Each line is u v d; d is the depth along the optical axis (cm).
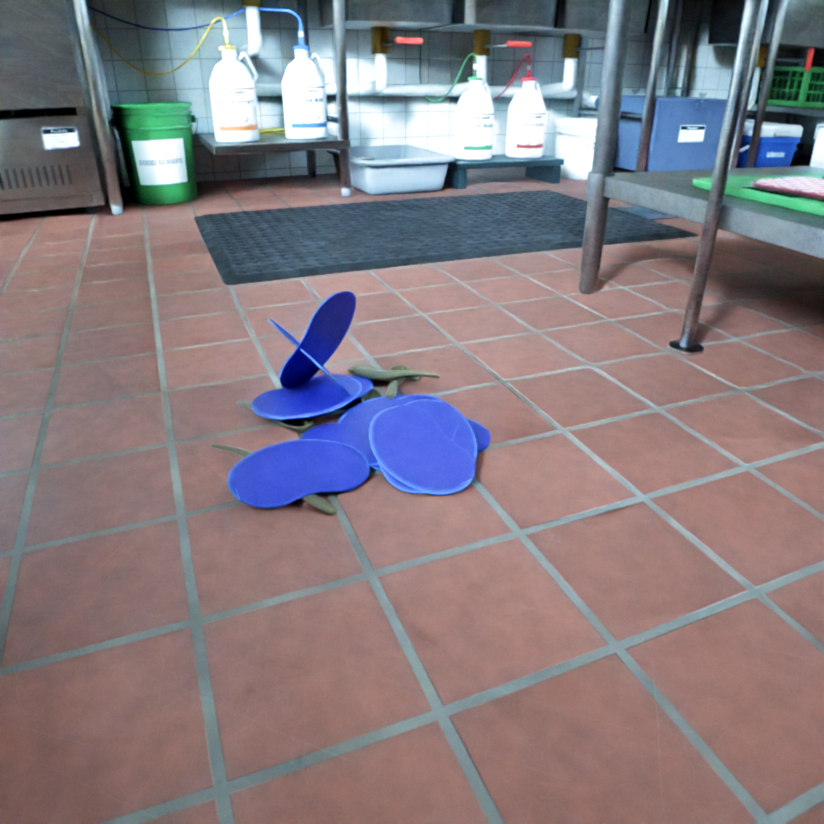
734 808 39.4
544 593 56.7
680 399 90.4
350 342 108.7
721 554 61.2
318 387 88.1
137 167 214.6
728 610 54.7
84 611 54.3
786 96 327.9
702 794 40.3
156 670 49.0
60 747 42.9
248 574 58.7
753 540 63.0
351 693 47.4
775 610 54.6
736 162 295.6
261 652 50.7
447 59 285.5
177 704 46.3
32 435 80.7
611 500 69.1
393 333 112.4
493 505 68.3
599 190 121.8
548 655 50.6
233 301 127.8
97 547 61.7
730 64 343.4
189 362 101.2
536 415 86.1
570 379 96.1
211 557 60.7
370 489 70.8
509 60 296.5
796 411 87.3
